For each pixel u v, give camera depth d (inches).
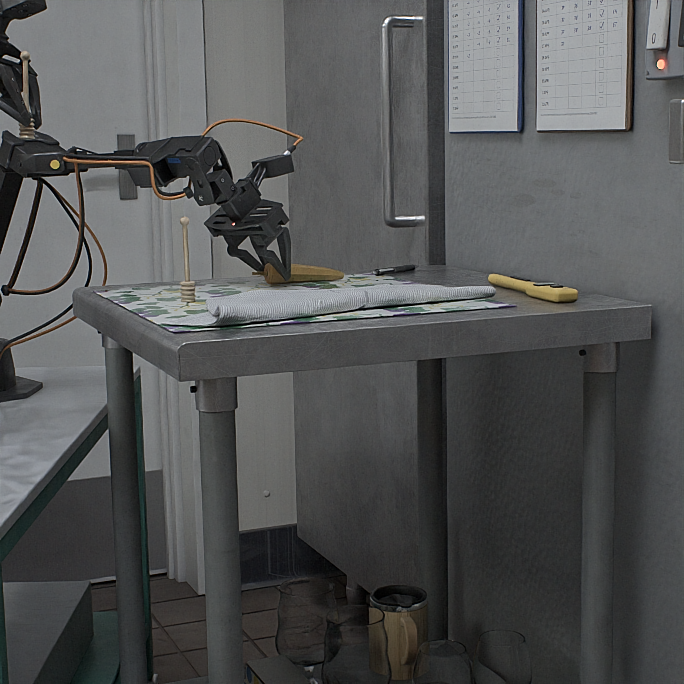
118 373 75.03
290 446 124.83
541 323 61.54
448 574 88.30
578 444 71.86
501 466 80.22
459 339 60.01
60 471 66.97
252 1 117.47
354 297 62.91
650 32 60.37
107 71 119.79
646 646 67.32
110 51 119.64
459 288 66.15
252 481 123.85
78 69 118.79
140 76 120.98
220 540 58.05
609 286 67.89
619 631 69.53
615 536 69.18
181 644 111.29
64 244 120.48
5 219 80.40
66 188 119.85
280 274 73.80
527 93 73.97
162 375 124.48
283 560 125.67
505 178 77.02
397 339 58.83
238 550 58.75
